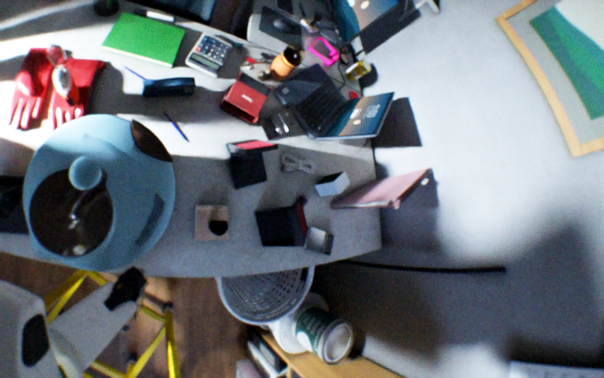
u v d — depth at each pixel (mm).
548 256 231
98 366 410
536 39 324
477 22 504
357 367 494
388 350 496
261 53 709
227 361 783
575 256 174
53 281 565
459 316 366
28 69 298
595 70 183
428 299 471
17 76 285
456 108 566
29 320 54
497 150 423
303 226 477
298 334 601
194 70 551
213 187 467
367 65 900
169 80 454
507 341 225
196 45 569
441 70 633
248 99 539
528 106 353
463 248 441
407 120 744
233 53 646
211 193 459
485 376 217
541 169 302
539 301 207
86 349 82
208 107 534
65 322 87
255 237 471
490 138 448
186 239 393
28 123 284
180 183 432
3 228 200
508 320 250
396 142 773
